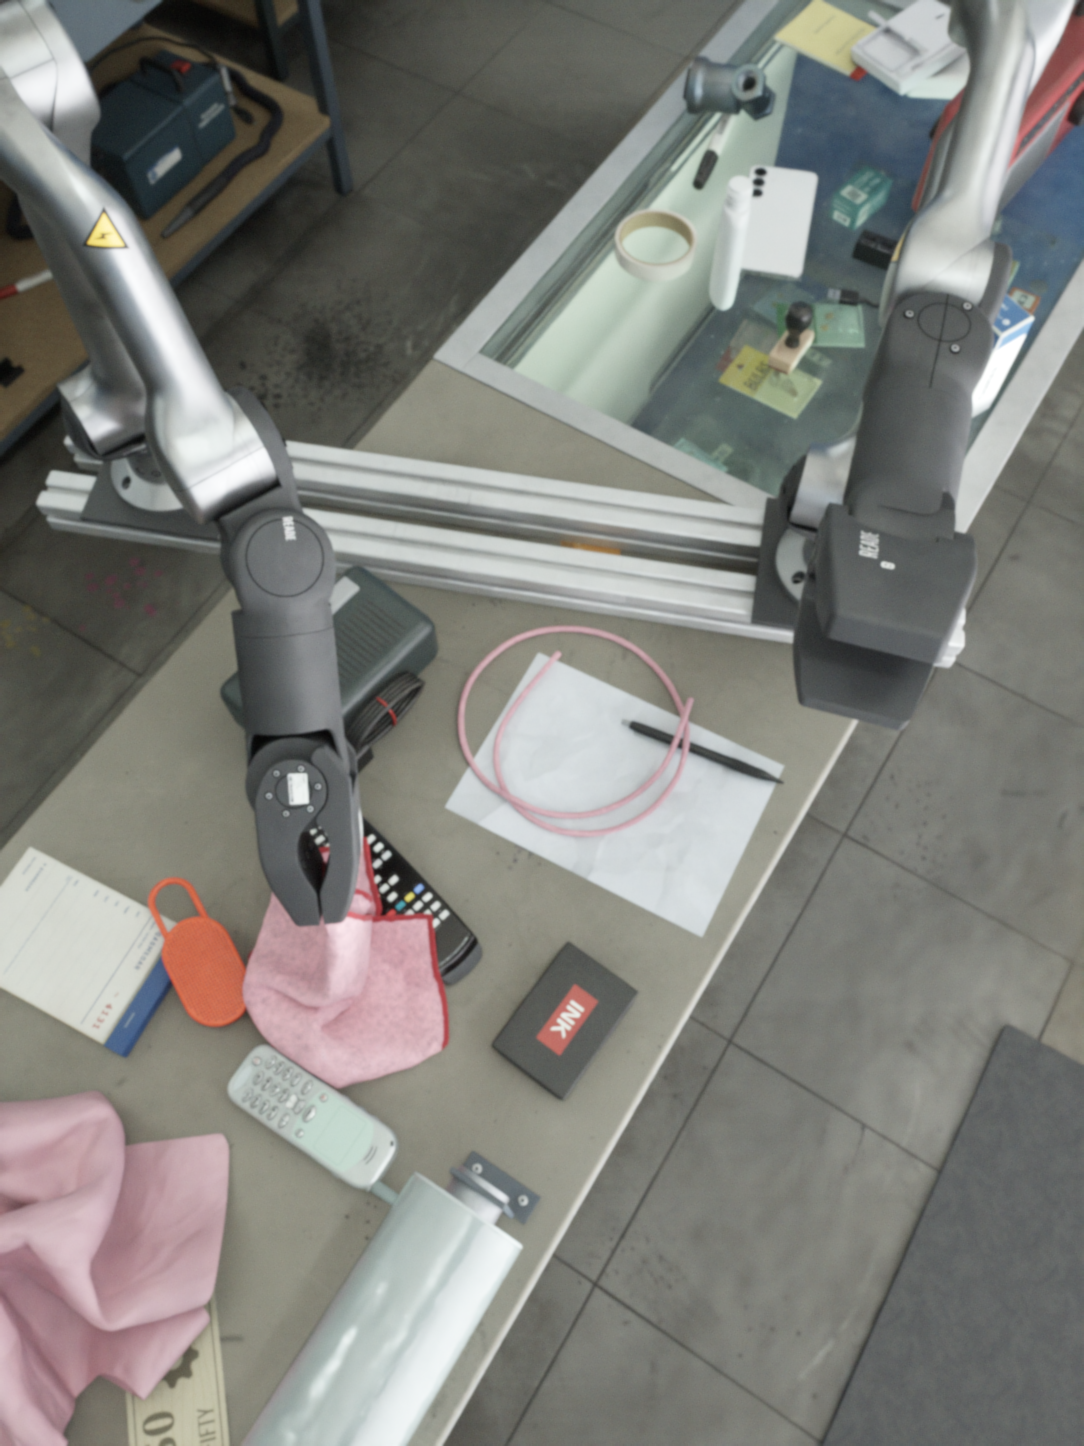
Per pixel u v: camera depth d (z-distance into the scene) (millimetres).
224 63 2483
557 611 1043
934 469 653
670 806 959
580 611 1043
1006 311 1032
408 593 1053
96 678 2064
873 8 1428
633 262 1204
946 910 1860
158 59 2261
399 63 2782
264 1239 821
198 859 945
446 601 1049
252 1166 843
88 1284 733
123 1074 872
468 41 2814
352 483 1058
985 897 1868
